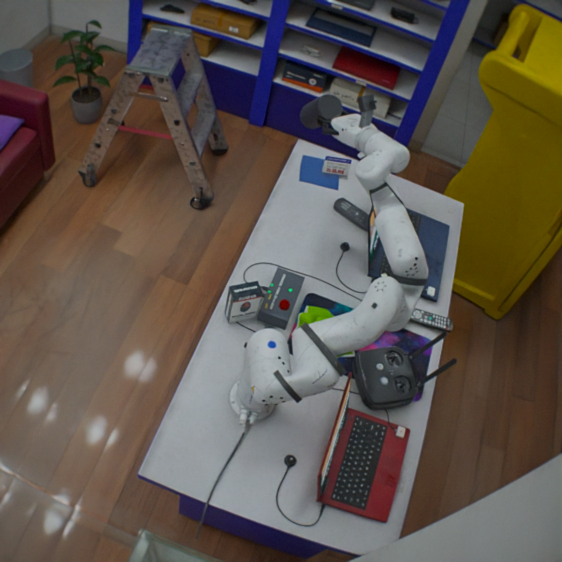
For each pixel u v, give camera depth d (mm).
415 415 1582
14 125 2422
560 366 2776
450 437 2434
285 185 2018
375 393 1533
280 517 1346
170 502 2059
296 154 2125
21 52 3104
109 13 3419
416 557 855
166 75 2328
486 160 2323
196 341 2496
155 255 2721
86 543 1890
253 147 3290
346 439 1486
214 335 1619
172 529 1996
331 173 2092
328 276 1816
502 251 2595
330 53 3067
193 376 1533
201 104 2913
